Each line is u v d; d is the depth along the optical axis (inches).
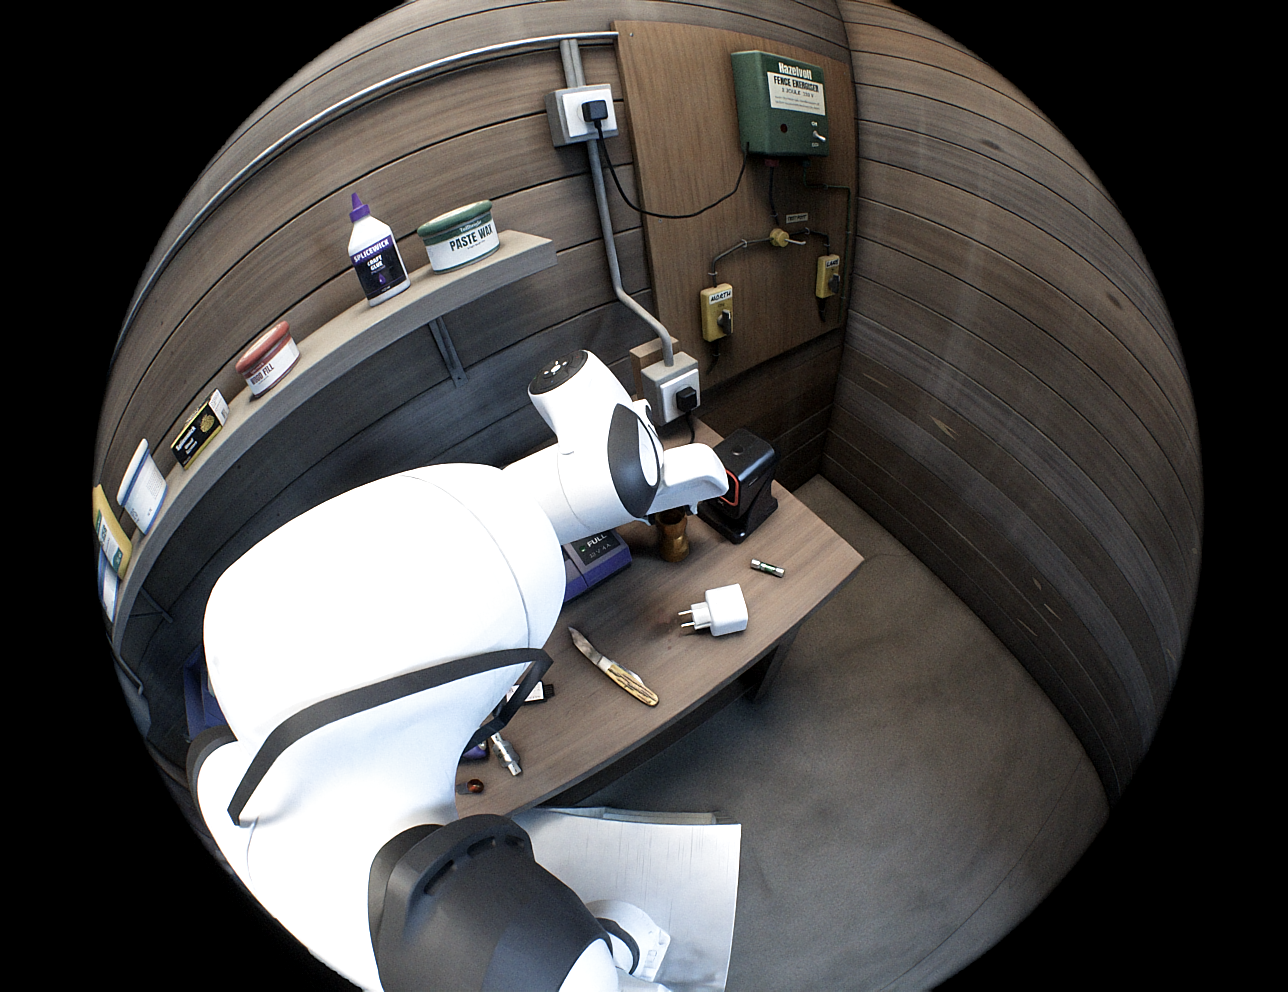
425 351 25.10
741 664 22.37
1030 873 19.00
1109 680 25.91
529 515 7.15
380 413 25.62
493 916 2.31
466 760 20.10
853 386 56.66
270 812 2.30
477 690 4.88
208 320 12.41
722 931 15.79
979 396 38.16
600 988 2.12
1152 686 14.46
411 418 27.47
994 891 21.31
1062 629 35.68
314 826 2.37
